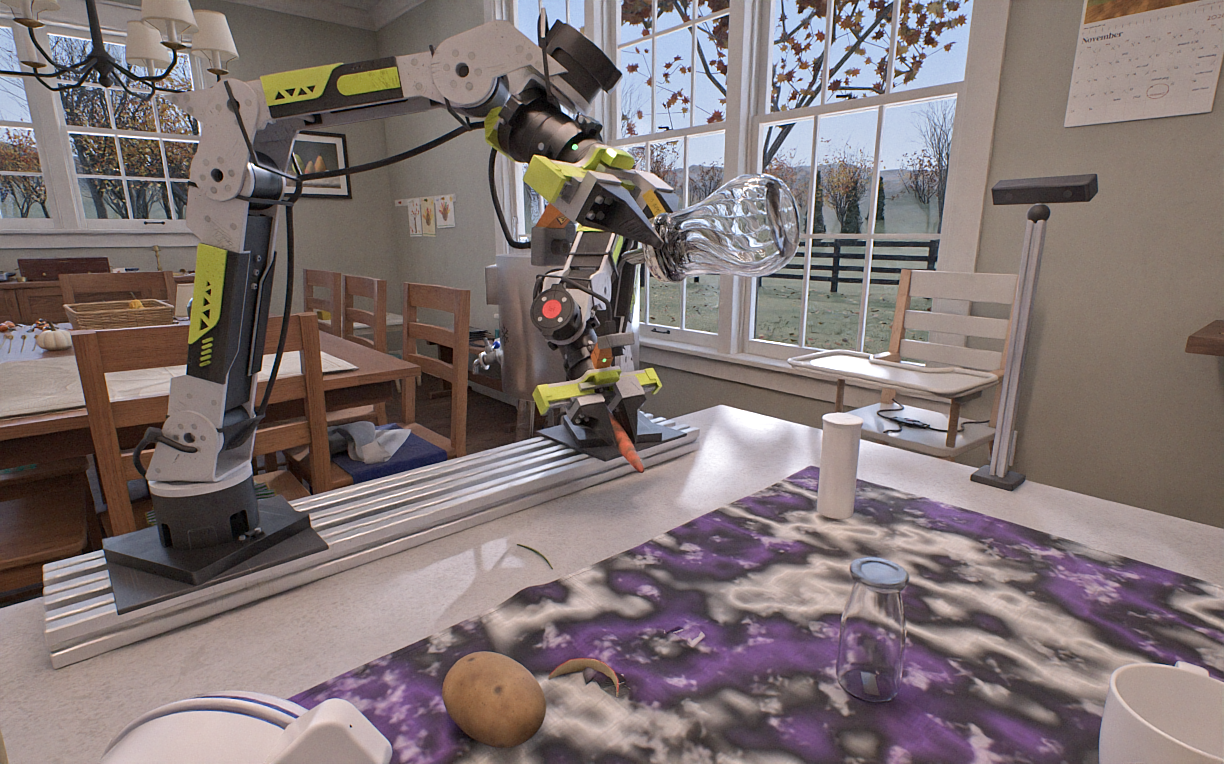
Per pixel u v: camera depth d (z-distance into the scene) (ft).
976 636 1.992
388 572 2.391
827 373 5.423
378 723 1.648
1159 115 5.162
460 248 14.506
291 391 4.469
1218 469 5.263
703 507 2.946
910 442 5.435
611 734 1.609
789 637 1.991
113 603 1.963
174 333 3.881
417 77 1.801
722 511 2.893
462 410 6.464
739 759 1.513
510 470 3.070
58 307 11.791
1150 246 5.356
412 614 2.126
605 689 1.751
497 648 1.944
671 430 3.596
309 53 15.080
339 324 9.299
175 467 2.121
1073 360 5.906
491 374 14.380
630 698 1.724
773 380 8.449
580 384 2.703
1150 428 5.558
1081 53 5.476
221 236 1.940
